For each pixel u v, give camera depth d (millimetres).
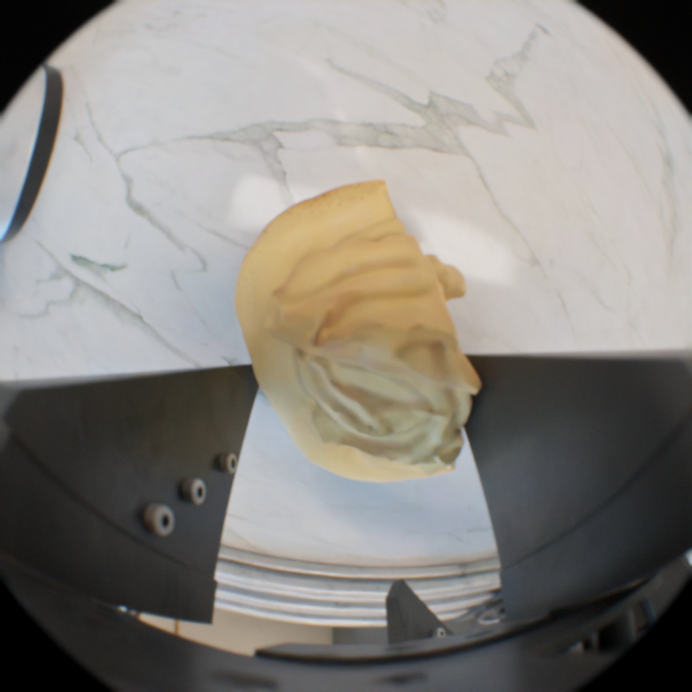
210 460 68
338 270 71
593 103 75
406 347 72
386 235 73
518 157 95
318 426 105
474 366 82
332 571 214
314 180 102
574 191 99
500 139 93
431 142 95
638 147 80
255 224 109
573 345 134
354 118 91
